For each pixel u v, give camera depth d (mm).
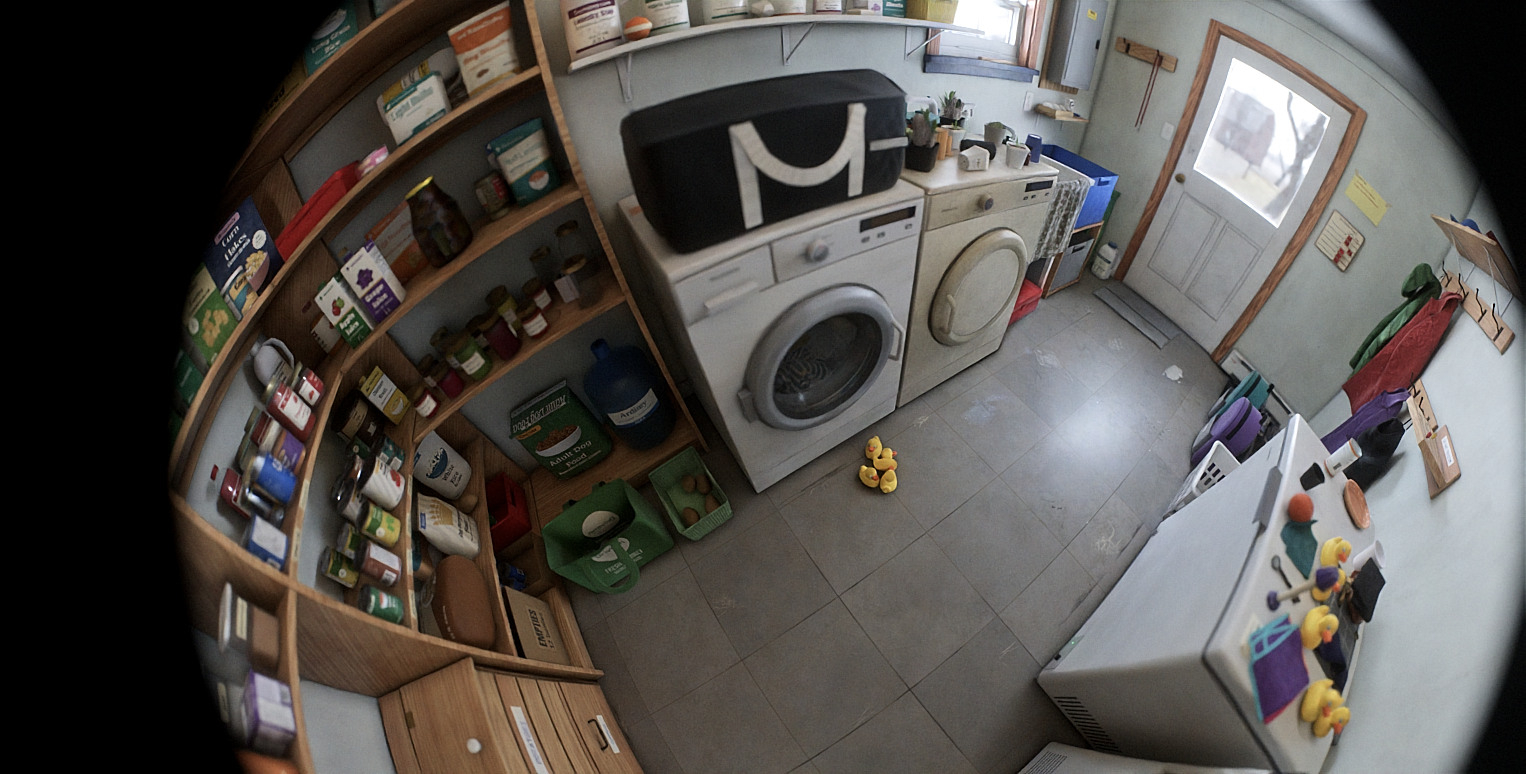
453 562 713
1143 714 676
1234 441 1321
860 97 622
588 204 670
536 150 564
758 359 967
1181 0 680
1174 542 1065
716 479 1549
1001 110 1473
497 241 574
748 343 939
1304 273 1167
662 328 1432
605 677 1127
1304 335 1338
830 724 1099
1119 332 2086
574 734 799
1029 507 1494
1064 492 1527
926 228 996
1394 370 602
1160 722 626
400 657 413
